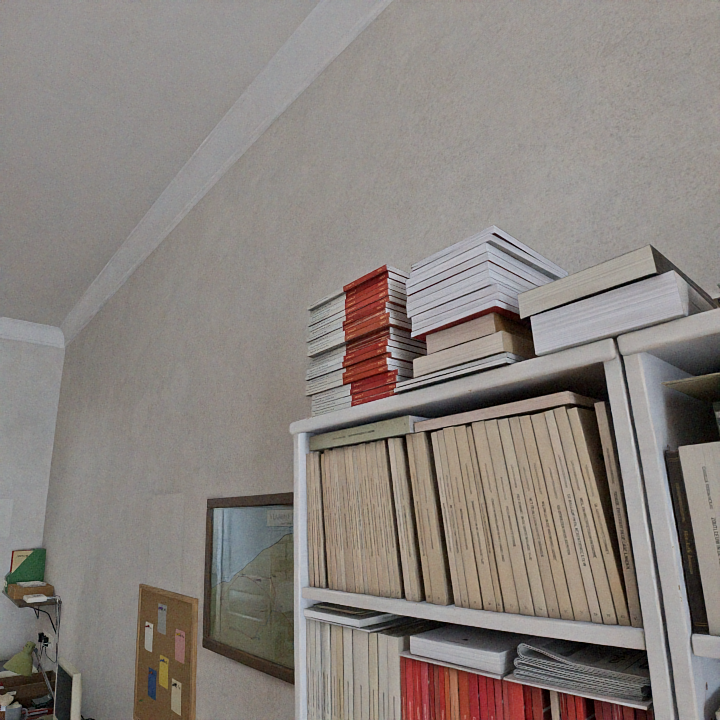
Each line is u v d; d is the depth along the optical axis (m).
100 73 1.874
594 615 0.516
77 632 2.882
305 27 1.730
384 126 1.414
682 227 0.778
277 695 1.353
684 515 0.468
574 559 0.545
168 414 2.282
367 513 0.800
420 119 1.302
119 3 1.605
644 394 0.504
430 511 0.704
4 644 3.660
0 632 3.663
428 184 1.238
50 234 2.952
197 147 2.311
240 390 1.794
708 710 0.438
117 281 3.335
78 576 3.027
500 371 0.629
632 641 0.474
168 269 2.624
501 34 1.135
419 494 0.727
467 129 1.168
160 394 2.403
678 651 0.440
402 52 1.409
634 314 0.510
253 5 1.647
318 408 0.911
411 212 1.268
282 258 1.724
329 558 0.850
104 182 2.517
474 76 1.179
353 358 0.856
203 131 2.214
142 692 2.012
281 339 1.639
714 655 0.421
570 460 0.566
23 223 2.822
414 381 0.727
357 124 1.519
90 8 1.613
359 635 0.766
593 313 0.543
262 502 1.525
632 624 0.487
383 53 1.480
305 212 1.660
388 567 0.748
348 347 0.883
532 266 0.745
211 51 1.815
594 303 0.544
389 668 0.709
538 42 1.050
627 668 0.503
